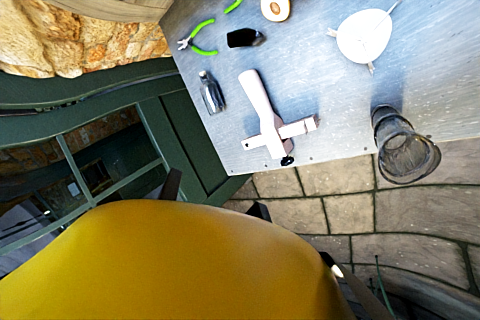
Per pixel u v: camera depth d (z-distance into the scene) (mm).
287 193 1540
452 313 1103
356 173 1111
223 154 499
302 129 312
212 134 489
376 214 1115
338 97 277
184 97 978
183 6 346
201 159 1004
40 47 374
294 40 271
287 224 1706
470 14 161
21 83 423
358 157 1059
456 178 751
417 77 189
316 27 238
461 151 702
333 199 1303
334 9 208
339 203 1284
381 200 1054
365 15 164
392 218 1039
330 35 232
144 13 346
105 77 609
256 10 275
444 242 907
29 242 416
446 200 809
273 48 299
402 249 1072
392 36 186
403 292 1231
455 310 1082
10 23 325
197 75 426
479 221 792
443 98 186
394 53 192
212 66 391
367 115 258
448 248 912
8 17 316
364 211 1174
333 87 274
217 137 483
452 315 1111
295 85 312
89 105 590
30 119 446
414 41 179
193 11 341
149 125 796
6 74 412
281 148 340
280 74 317
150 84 819
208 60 389
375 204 1096
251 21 292
